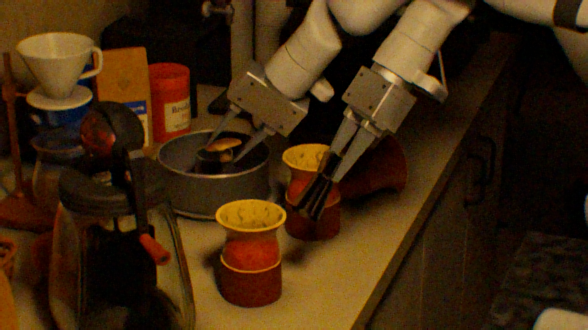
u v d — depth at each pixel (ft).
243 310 5.683
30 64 6.077
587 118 15.569
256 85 5.976
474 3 5.620
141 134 5.046
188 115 7.471
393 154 6.662
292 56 5.846
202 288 5.864
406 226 6.465
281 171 7.084
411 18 5.523
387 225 6.474
